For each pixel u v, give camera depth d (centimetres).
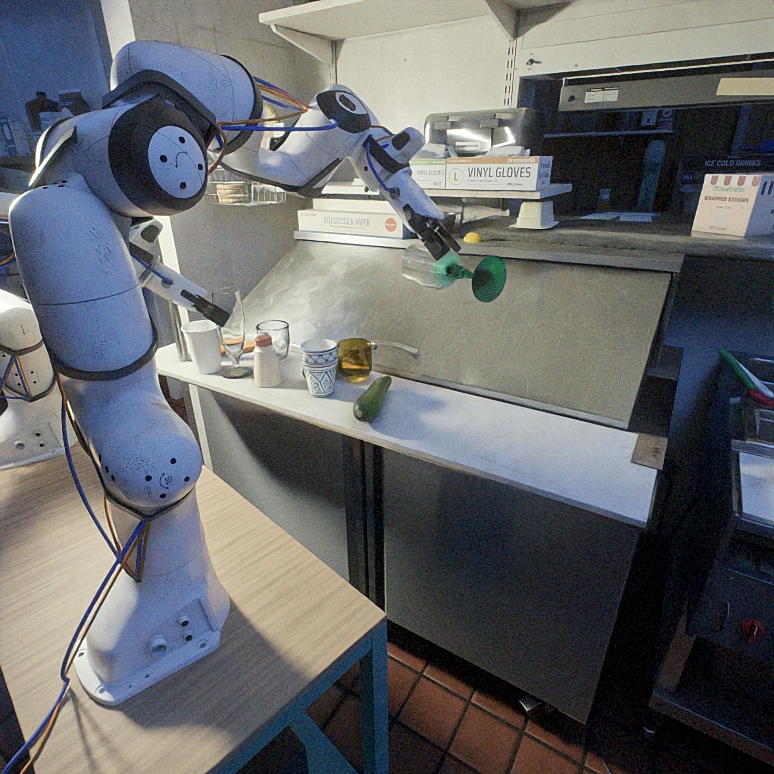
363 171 87.2
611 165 358.9
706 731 112.6
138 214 53.8
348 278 142.0
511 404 100.8
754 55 122.3
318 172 83.7
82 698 65.9
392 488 117.4
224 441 149.1
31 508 102.5
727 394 116.8
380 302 130.9
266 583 83.5
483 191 128.0
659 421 95.2
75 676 68.8
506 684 140.7
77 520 98.9
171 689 66.9
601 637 100.7
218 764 58.7
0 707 136.7
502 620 114.2
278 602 79.8
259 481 147.0
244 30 159.9
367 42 164.2
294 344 128.8
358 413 89.3
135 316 54.7
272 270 155.9
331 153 81.2
